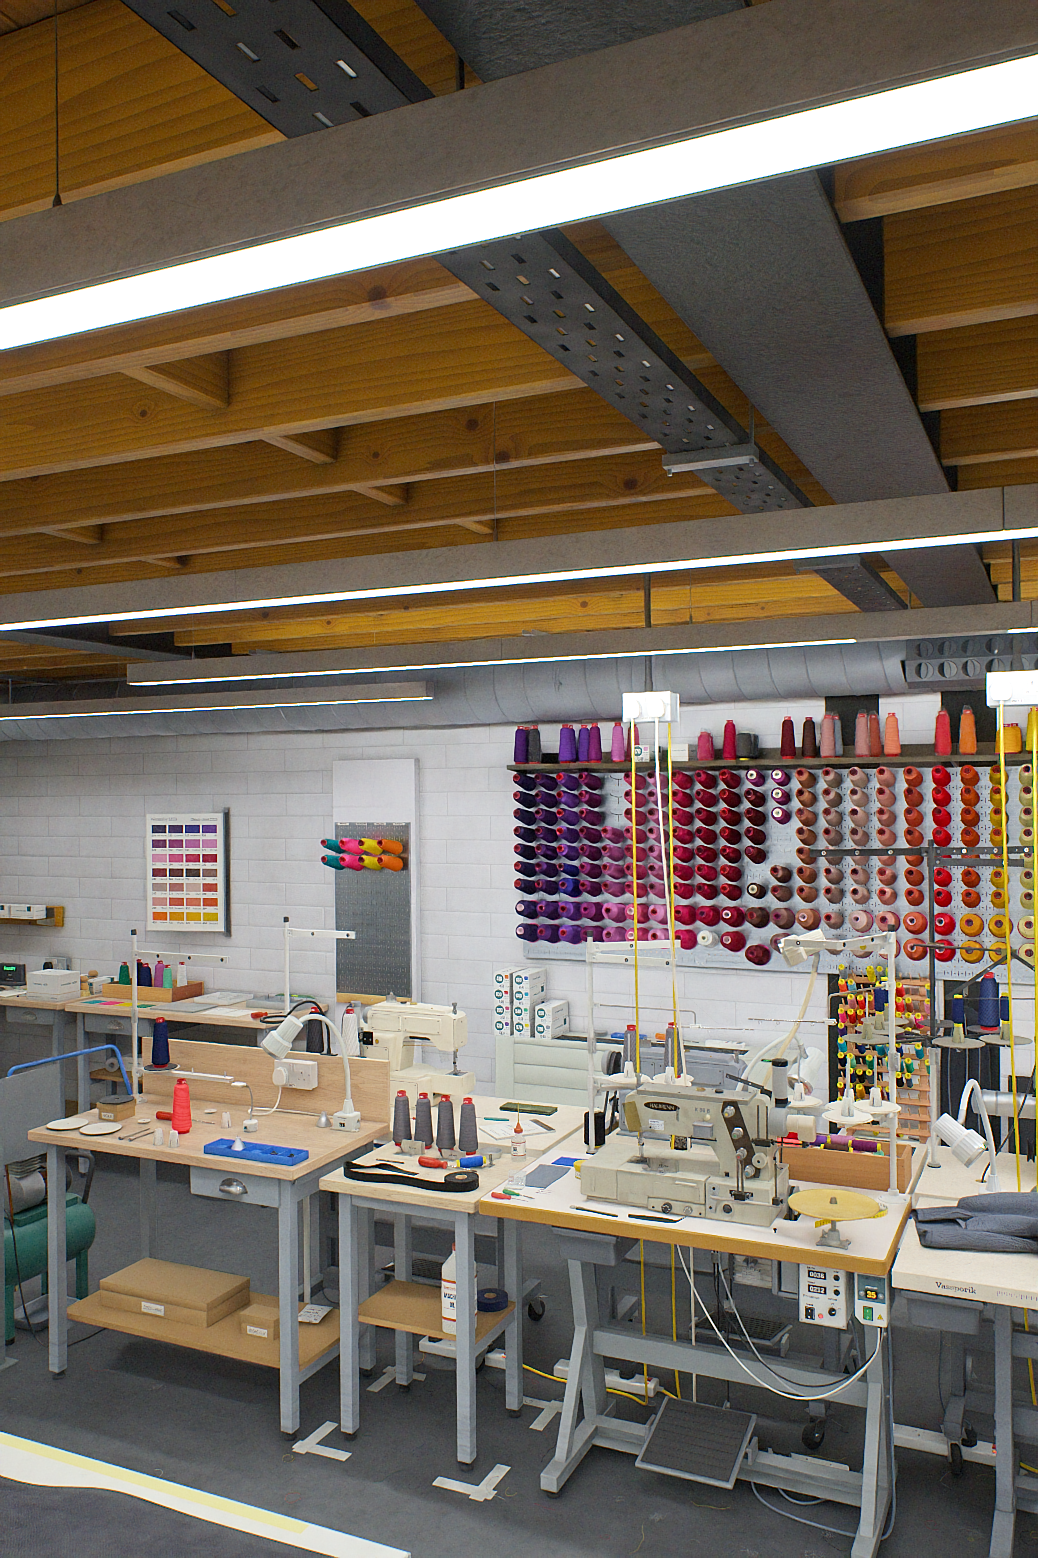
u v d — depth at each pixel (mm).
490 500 2728
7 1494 1682
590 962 3674
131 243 863
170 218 848
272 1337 3670
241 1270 4725
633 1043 3688
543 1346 4051
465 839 5518
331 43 880
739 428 1883
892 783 4650
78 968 6513
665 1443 3205
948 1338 4081
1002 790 3112
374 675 5291
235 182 824
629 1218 3069
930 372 1972
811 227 1261
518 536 3112
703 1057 3816
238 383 2099
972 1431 3379
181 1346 4077
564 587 3870
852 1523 3057
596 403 2218
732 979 4993
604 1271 3869
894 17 641
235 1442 3468
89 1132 3783
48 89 1277
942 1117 3050
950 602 3804
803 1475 3178
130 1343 4103
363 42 891
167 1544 1566
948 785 4613
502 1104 4264
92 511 2736
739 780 4910
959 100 656
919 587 3516
